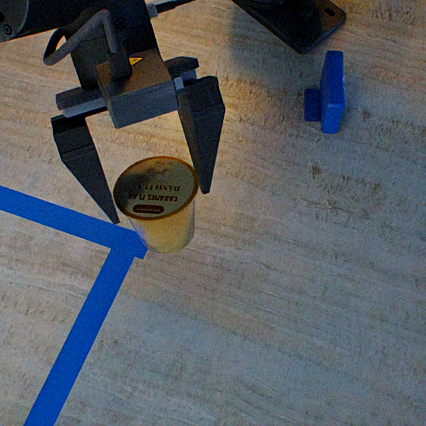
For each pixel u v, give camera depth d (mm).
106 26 408
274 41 793
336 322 648
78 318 649
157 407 614
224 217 695
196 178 577
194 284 664
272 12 799
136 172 590
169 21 806
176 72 492
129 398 617
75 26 485
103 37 482
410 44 791
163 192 571
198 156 537
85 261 675
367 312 652
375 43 792
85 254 678
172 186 574
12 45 791
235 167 721
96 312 652
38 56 784
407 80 769
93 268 671
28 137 737
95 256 677
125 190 578
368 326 646
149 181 581
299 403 615
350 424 607
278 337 641
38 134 738
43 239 685
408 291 661
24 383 623
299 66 778
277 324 647
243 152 729
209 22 805
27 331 644
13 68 776
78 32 417
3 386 622
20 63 780
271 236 686
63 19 450
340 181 713
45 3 422
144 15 498
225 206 701
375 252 679
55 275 668
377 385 622
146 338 641
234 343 639
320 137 737
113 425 607
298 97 759
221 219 694
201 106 505
